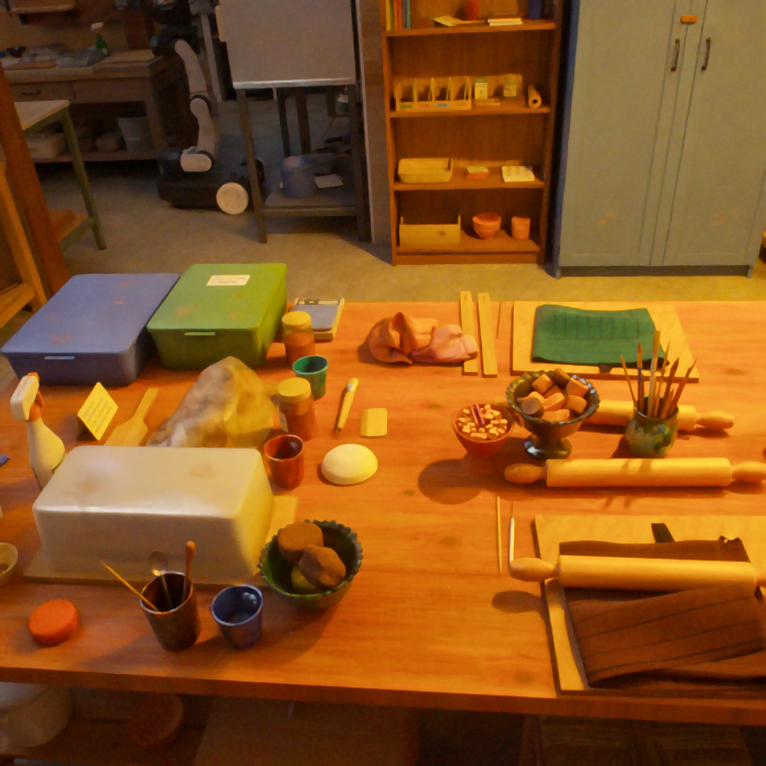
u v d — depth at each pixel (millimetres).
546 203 3676
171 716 1575
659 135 3250
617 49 3079
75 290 1912
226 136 6347
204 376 1550
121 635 1121
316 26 3626
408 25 3313
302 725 1323
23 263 3573
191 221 4688
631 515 1271
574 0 3131
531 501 1314
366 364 1726
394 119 3765
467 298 1952
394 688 1021
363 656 1066
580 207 3475
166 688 1074
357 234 4352
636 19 3009
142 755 1533
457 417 1377
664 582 1079
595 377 1622
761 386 1564
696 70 3087
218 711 1355
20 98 5102
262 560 1123
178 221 4702
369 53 3643
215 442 1452
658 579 1080
